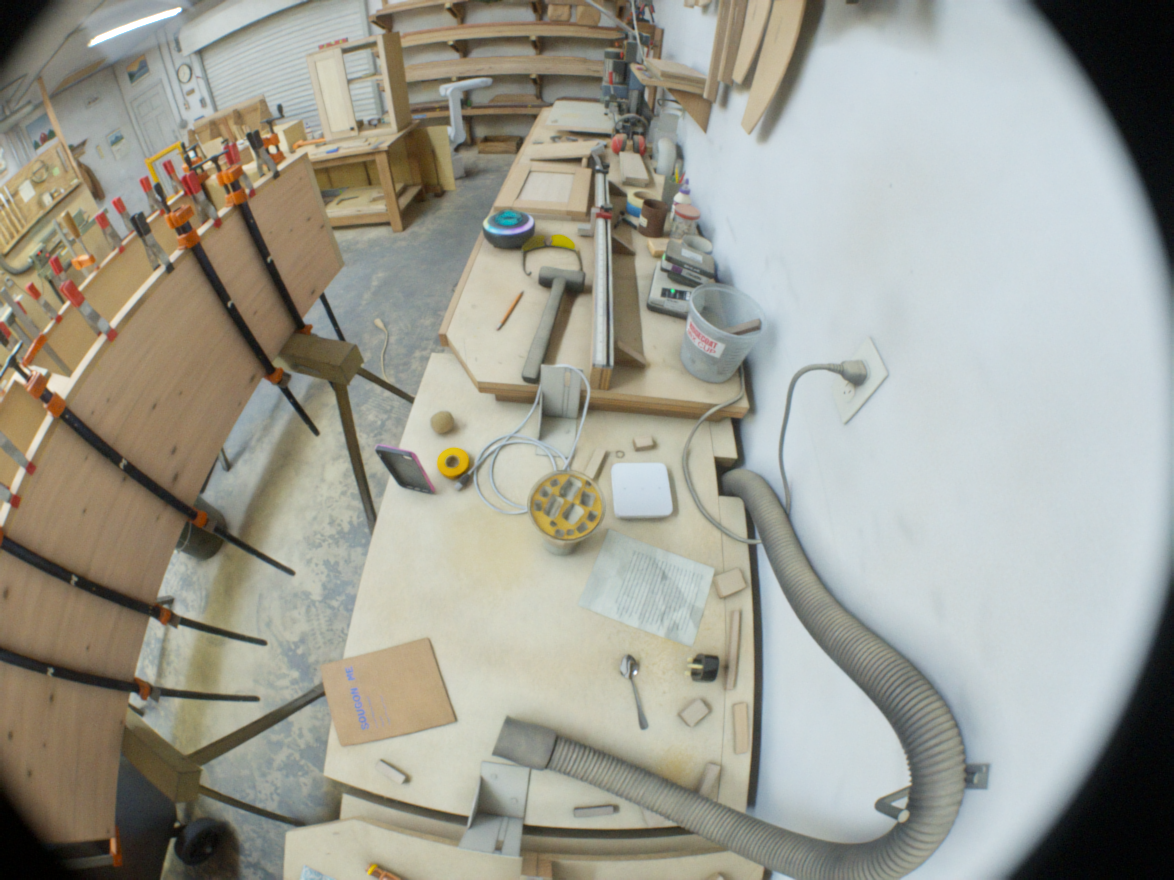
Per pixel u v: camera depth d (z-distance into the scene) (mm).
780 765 429
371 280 2410
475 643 598
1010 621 161
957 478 266
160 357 649
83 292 659
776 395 708
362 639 590
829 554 480
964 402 262
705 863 317
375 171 2903
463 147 3882
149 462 647
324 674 548
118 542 550
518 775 474
